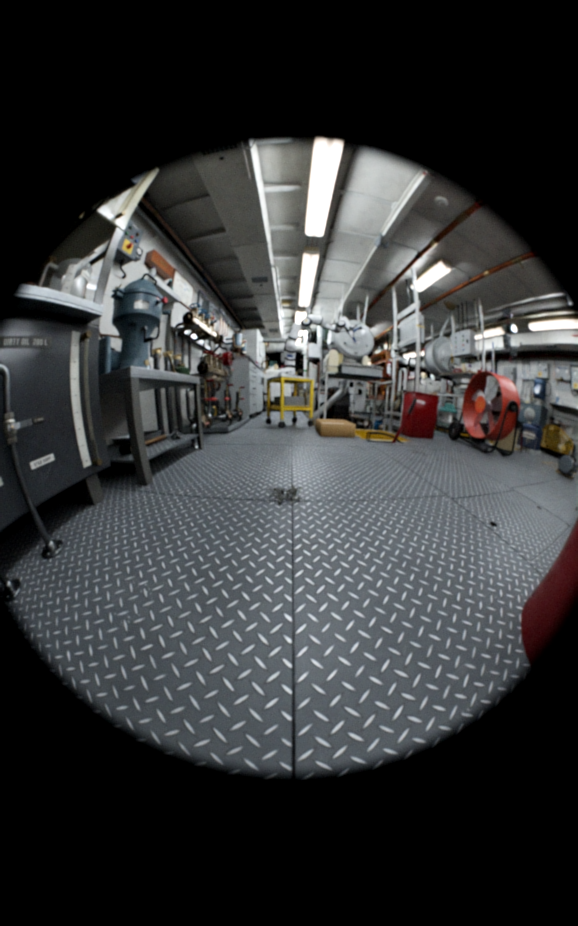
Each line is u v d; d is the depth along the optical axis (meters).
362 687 0.113
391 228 0.733
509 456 1.106
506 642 0.082
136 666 0.102
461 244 0.609
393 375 3.754
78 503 0.405
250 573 0.294
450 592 0.213
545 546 0.197
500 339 1.848
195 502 0.510
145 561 0.279
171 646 0.148
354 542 0.371
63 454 0.294
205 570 0.289
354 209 0.673
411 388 4.983
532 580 0.146
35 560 0.151
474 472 0.746
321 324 1.758
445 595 0.211
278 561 0.324
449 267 0.939
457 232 0.495
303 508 0.504
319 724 0.074
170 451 1.031
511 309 0.992
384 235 0.841
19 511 0.142
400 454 1.041
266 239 0.987
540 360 1.392
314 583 0.277
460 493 0.547
